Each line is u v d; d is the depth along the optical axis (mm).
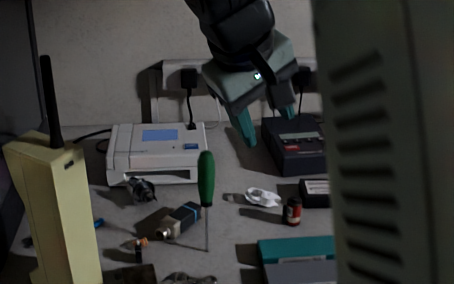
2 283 674
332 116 151
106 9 1010
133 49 1055
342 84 142
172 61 1058
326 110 156
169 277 701
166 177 911
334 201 155
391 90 116
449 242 102
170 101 1118
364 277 137
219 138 1073
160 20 1032
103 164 970
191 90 1057
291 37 1078
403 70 110
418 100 108
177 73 1052
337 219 154
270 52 524
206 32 503
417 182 108
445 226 103
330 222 819
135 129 963
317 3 156
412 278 112
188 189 900
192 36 1055
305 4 1048
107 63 1063
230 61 510
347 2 134
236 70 523
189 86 1045
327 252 723
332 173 155
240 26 483
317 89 1141
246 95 548
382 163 123
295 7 1049
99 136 1073
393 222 120
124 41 1045
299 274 681
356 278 142
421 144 107
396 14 110
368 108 128
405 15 109
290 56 551
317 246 734
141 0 1009
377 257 129
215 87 540
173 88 1066
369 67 125
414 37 107
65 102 1093
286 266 696
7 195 740
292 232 795
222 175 943
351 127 139
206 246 745
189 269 716
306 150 940
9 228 736
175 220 775
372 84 125
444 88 103
